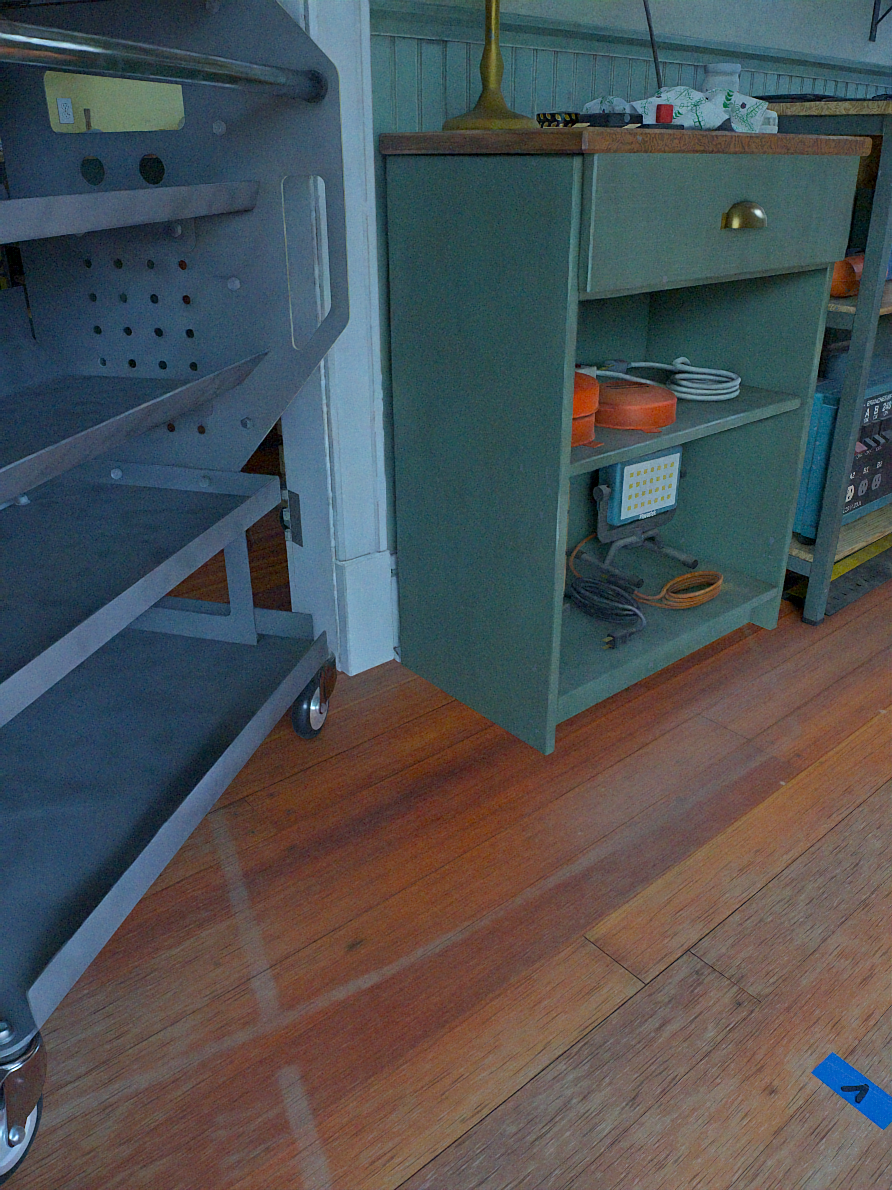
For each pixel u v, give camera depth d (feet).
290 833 3.781
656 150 3.307
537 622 4.031
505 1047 2.861
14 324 3.882
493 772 4.149
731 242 3.788
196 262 3.655
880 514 5.864
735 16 5.282
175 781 3.441
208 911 3.388
